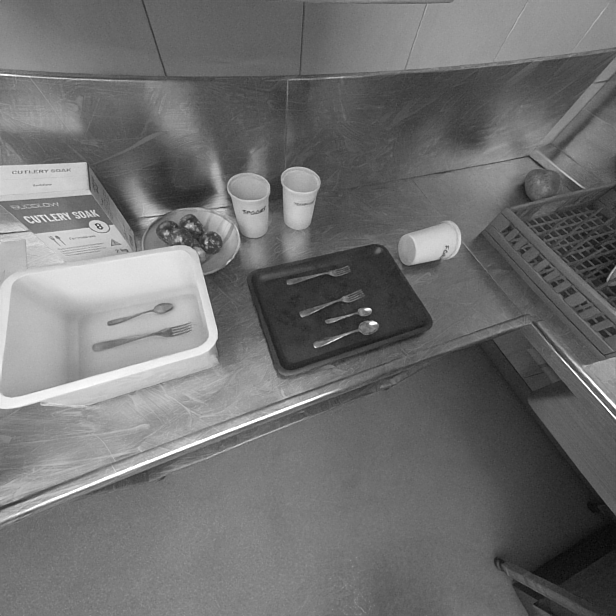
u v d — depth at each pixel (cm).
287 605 108.7
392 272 76.3
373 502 127.7
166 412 53.3
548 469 144.6
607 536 129.1
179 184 71.8
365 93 69.3
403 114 78.0
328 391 57.2
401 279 74.3
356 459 135.3
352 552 118.3
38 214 54.1
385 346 65.9
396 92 72.1
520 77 82.8
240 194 73.4
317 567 114.7
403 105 75.8
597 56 87.5
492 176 106.4
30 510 43.6
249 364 59.8
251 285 67.3
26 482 46.4
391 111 75.9
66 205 54.3
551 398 86.3
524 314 75.6
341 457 134.9
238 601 107.7
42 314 50.3
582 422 80.3
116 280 54.7
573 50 84.7
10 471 46.9
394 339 64.6
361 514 125.0
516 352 155.3
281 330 64.3
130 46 50.6
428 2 33.4
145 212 75.2
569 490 141.1
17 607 102.4
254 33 54.6
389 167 92.4
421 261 75.2
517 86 84.9
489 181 104.6
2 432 49.3
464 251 85.1
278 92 62.2
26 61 48.7
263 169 76.4
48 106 52.3
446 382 160.8
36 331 47.8
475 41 71.3
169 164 66.9
